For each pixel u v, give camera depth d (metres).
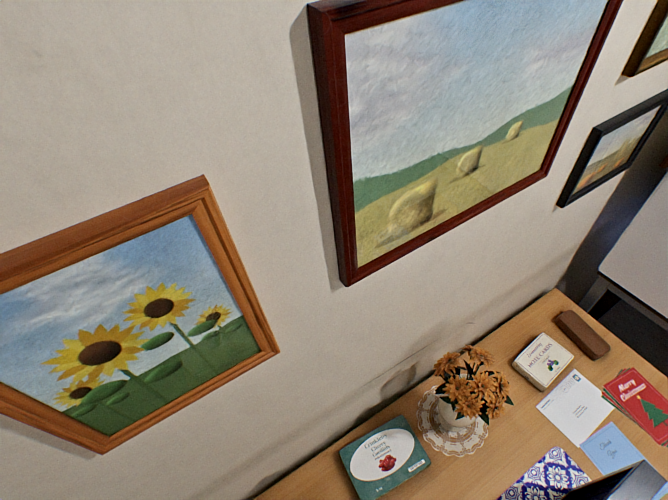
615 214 1.226
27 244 0.282
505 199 0.652
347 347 0.724
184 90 0.278
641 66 0.625
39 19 0.212
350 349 0.737
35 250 0.277
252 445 0.774
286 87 0.321
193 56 0.267
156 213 0.306
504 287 1.047
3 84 0.221
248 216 0.388
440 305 0.857
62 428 0.408
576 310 1.245
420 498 0.924
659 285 1.039
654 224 0.976
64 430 0.411
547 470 0.948
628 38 0.577
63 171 0.267
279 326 0.548
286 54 0.303
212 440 0.661
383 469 0.938
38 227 0.281
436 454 0.986
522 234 0.862
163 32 0.248
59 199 0.277
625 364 1.119
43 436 0.423
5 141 0.238
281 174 0.377
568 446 0.983
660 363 1.649
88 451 0.486
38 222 0.279
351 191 0.427
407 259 0.633
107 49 0.237
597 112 0.680
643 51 0.597
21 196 0.262
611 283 1.172
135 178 0.299
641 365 1.114
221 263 0.386
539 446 0.987
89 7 0.220
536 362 1.101
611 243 1.484
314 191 0.417
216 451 0.698
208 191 0.320
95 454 0.498
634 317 1.801
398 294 0.699
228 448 0.719
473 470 0.958
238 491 0.907
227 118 0.310
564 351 1.119
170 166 0.308
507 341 1.186
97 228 0.290
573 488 0.904
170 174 0.313
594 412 1.034
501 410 0.781
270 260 0.449
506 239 0.826
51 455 0.451
